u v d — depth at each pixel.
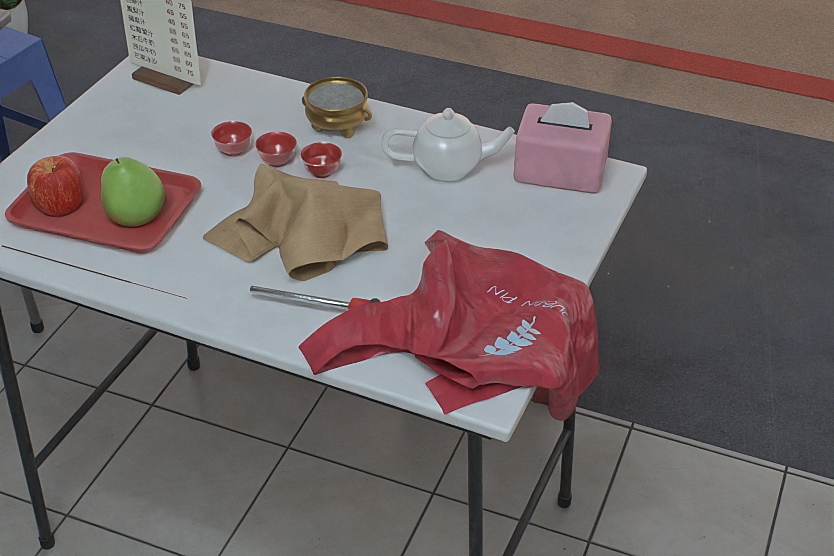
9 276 1.752
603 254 1.793
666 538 2.307
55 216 1.835
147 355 2.657
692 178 3.152
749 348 2.689
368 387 1.584
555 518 2.341
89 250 1.780
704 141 3.275
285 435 2.490
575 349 1.688
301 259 1.706
